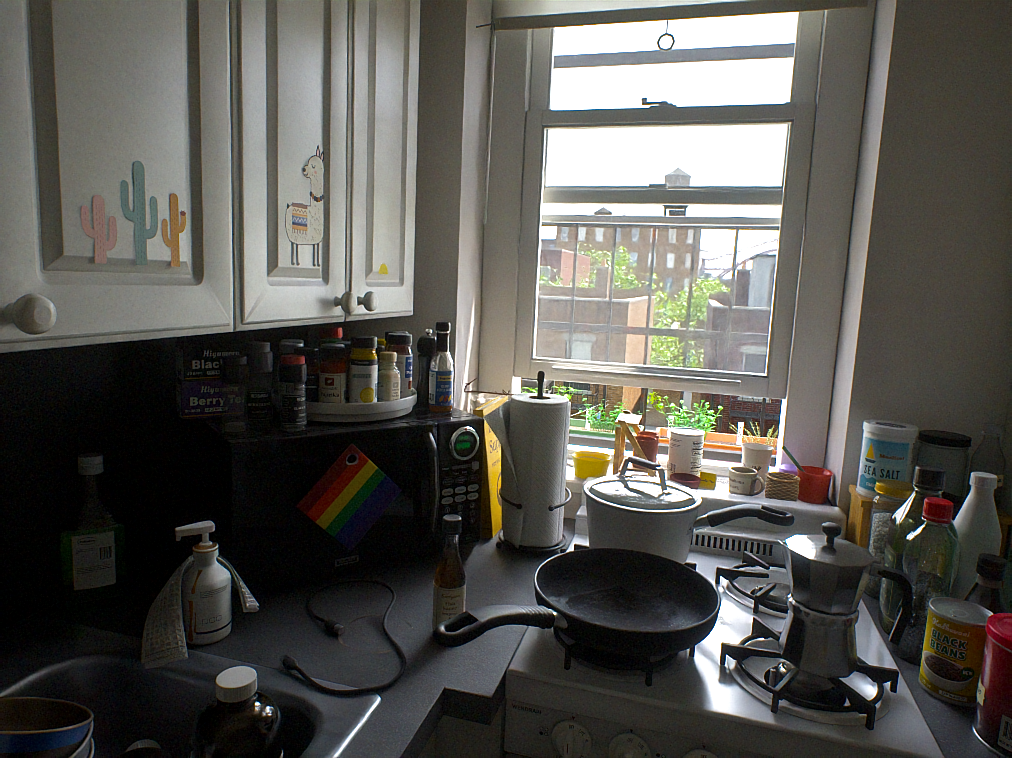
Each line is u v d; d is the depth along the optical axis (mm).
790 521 1070
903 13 1208
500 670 898
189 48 785
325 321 1115
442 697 851
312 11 1002
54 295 637
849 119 1400
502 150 1614
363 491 1117
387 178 1279
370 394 1172
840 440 1364
